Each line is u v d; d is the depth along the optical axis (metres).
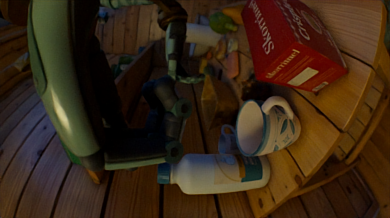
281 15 0.123
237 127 0.267
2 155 0.162
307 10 0.162
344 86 0.141
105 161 0.053
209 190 0.258
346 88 0.138
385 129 0.297
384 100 0.243
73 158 0.273
